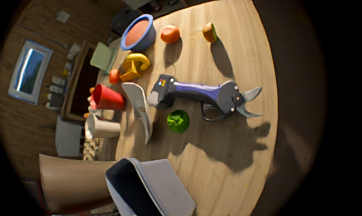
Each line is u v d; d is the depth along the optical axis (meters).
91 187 0.215
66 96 1.322
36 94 1.281
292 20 0.637
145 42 0.437
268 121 0.185
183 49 0.374
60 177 0.164
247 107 0.223
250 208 0.130
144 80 0.439
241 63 0.254
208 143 0.252
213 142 0.246
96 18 2.119
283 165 0.504
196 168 0.247
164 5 1.770
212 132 0.255
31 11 0.904
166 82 0.311
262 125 0.191
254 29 0.245
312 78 0.480
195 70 0.328
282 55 0.729
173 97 0.312
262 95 0.207
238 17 0.281
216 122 0.257
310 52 0.498
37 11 1.015
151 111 0.379
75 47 1.479
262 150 0.174
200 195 0.214
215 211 0.174
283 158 0.529
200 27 0.358
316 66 0.445
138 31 0.443
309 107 0.474
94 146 0.492
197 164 0.250
